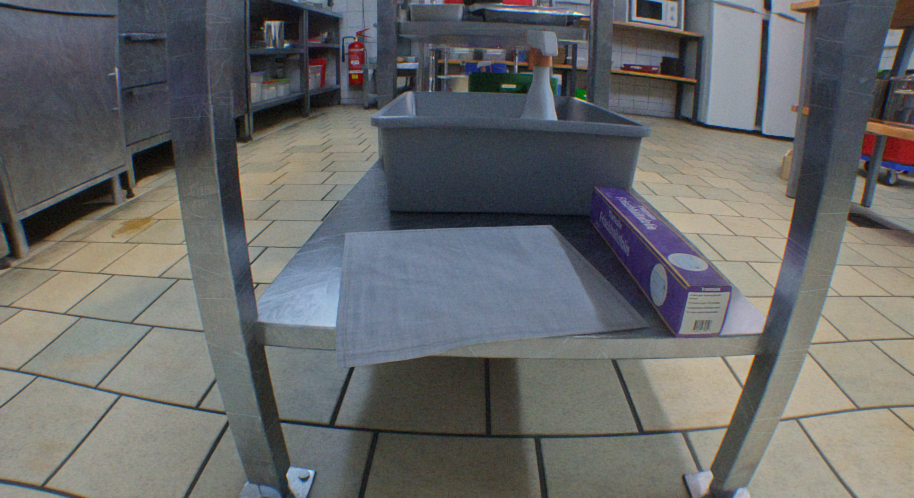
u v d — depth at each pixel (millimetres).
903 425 545
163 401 632
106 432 549
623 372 733
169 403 630
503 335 410
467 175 694
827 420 575
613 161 680
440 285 494
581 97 4262
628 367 745
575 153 677
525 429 620
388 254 569
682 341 410
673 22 3871
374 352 405
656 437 592
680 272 410
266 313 438
